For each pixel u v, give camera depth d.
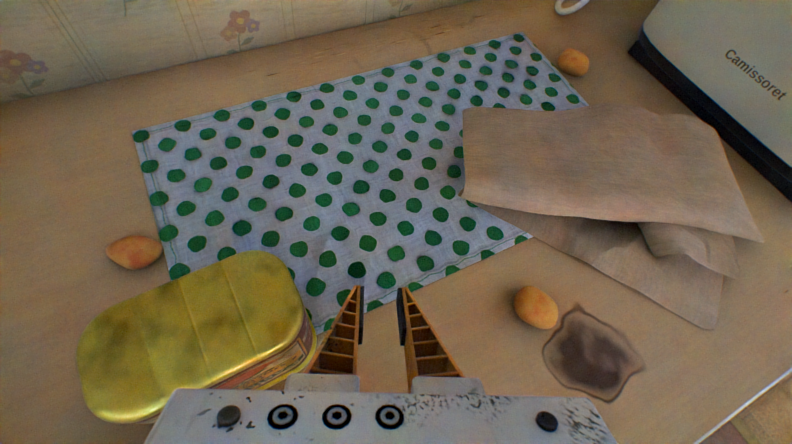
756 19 0.344
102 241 0.289
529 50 0.445
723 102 0.388
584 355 0.287
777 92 0.349
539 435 0.114
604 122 0.352
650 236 0.326
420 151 0.359
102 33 0.329
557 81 0.425
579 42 0.464
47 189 0.303
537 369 0.279
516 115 0.372
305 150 0.345
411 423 0.114
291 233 0.306
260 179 0.326
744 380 0.291
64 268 0.277
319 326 0.276
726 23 0.363
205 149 0.335
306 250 0.301
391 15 0.446
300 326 0.197
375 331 0.279
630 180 0.312
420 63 0.415
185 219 0.302
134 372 0.175
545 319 0.280
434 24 0.451
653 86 0.440
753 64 0.357
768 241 0.354
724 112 0.390
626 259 0.321
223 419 0.108
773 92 0.351
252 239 0.301
